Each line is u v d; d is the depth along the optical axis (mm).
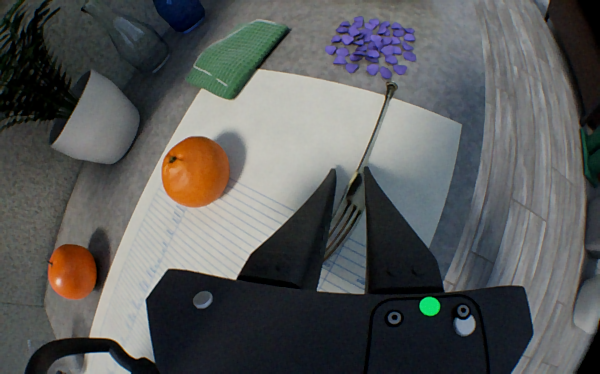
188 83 272
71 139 207
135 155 275
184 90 270
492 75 678
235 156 202
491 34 688
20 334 275
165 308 56
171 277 68
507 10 596
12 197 252
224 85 220
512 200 546
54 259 202
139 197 247
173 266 197
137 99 324
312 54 202
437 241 116
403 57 160
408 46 157
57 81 186
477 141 116
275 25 221
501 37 645
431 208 123
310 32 213
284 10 244
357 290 130
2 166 223
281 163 181
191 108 251
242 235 177
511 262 485
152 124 279
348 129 165
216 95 235
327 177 135
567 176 338
